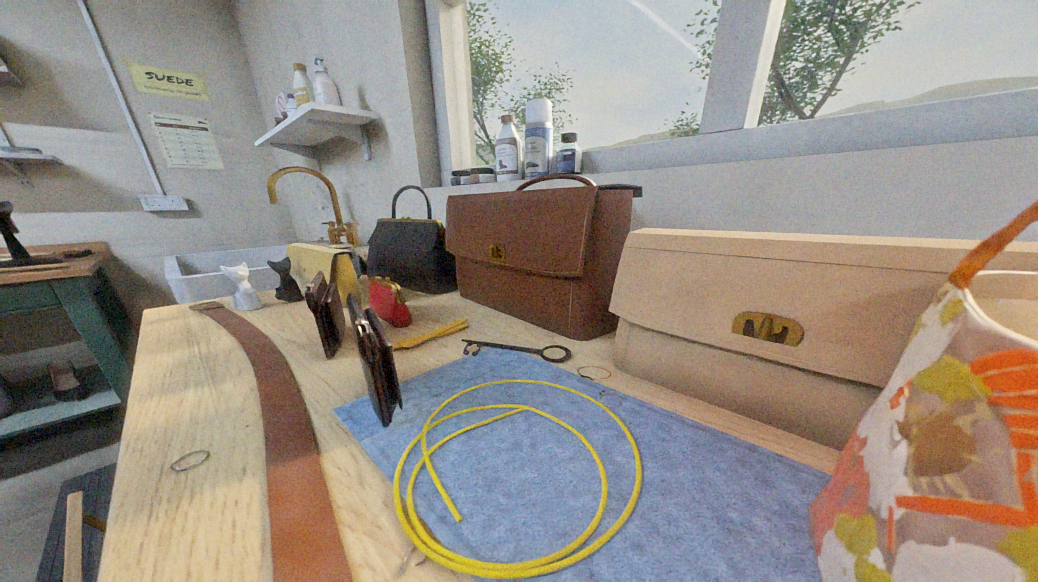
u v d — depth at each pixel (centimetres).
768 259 24.2
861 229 35.6
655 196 49.2
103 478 109.8
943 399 10.9
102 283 142.6
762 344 24.7
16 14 118.9
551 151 64.0
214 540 19.0
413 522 19.3
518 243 47.5
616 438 25.9
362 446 25.9
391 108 89.8
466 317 55.3
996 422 9.0
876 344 20.5
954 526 9.5
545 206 42.4
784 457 23.6
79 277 107.8
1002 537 8.3
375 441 26.1
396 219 77.1
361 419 28.9
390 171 99.9
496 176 79.1
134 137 143.7
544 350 41.1
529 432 26.8
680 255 28.4
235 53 159.1
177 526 19.9
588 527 18.6
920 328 14.7
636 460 23.3
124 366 118.7
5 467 116.1
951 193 30.9
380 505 20.9
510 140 67.1
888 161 33.0
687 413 29.2
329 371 38.2
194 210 163.6
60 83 128.7
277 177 108.7
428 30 80.5
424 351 42.8
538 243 44.3
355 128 100.2
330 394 33.5
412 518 19.5
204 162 161.5
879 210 34.3
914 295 19.3
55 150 131.8
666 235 29.5
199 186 162.6
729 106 45.3
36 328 140.1
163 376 38.0
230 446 26.5
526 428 27.3
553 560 17.0
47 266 102.0
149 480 23.3
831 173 35.9
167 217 157.9
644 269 30.7
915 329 15.1
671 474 22.4
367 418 29.0
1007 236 12.1
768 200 40.3
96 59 132.8
